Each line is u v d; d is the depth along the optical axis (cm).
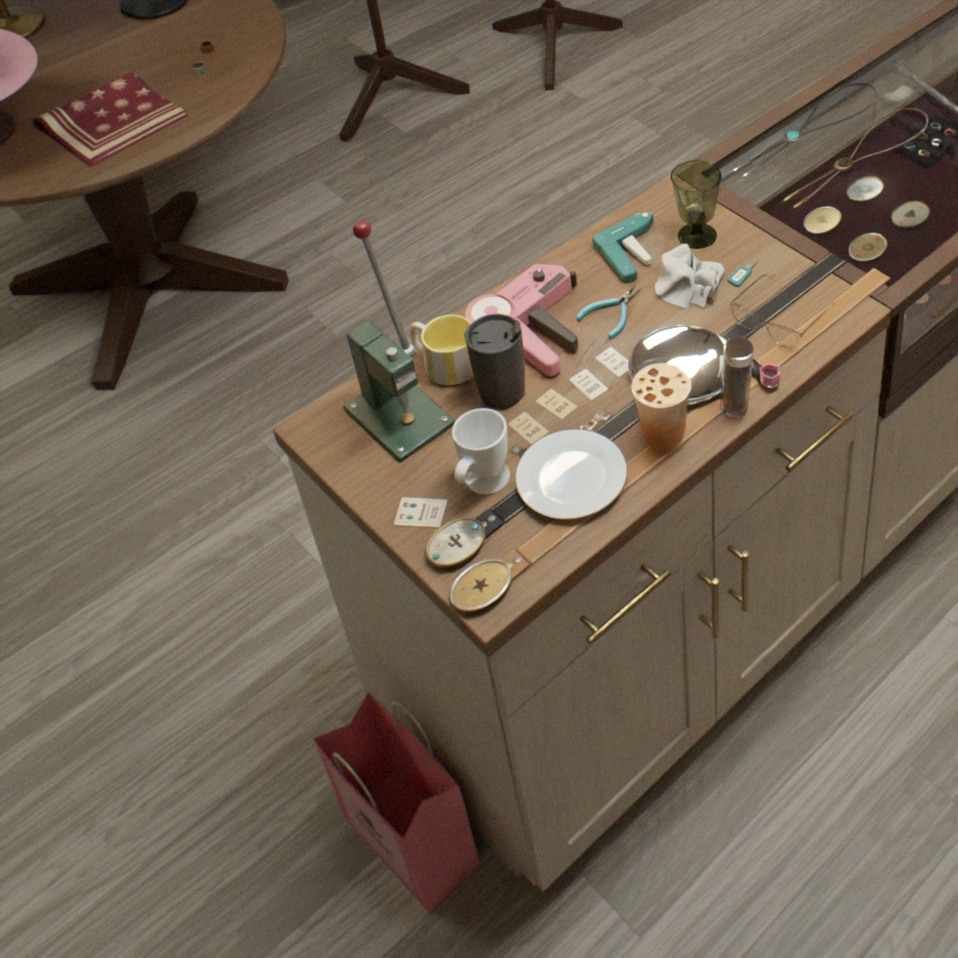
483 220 392.9
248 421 334.4
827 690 275.2
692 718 252.8
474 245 384.4
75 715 273.9
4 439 331.3
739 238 250.3
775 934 238.8
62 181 289.7
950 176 298.4
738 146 272.2
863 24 472.0
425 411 217.0
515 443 213.0
